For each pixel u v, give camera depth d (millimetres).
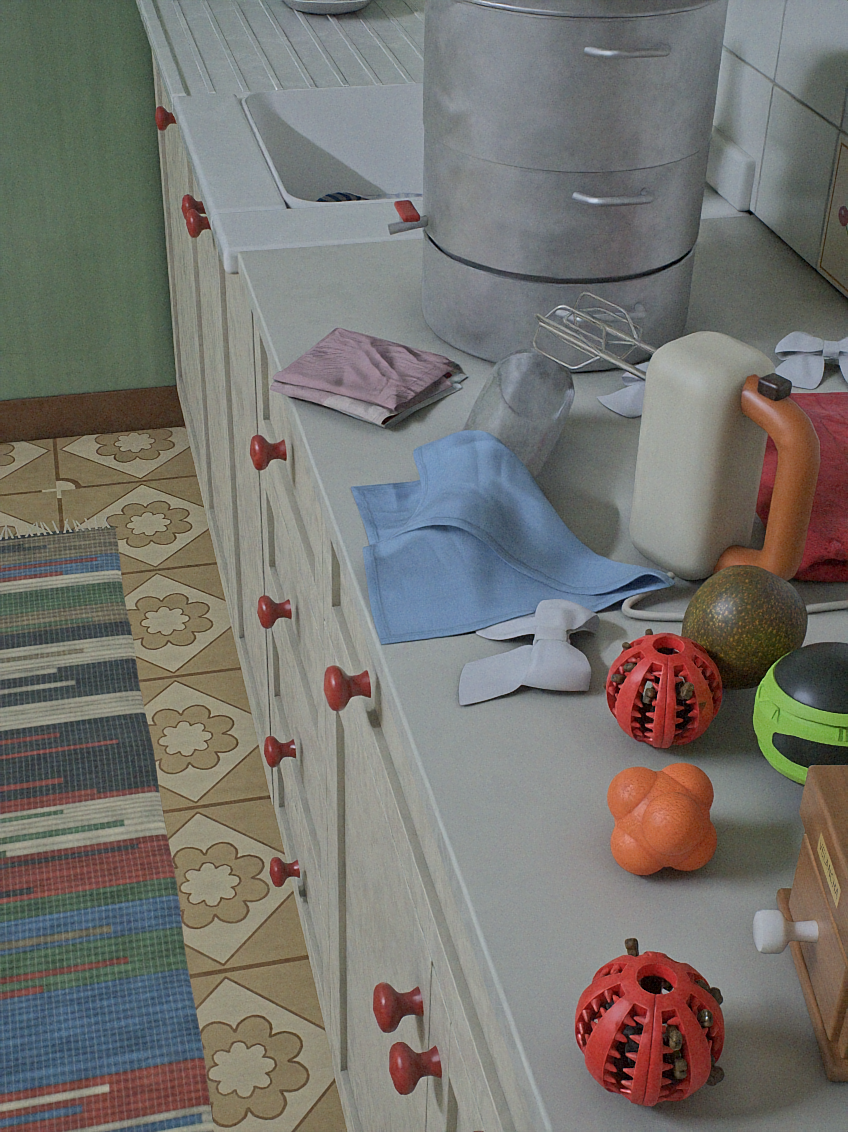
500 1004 793
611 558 1130
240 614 2223
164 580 2611
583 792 920
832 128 1505
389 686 1005
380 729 1173
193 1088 1763
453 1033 990
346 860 1448
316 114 2068
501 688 993
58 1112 1732
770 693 898
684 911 843
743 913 842
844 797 773
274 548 1737
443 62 1283
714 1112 736
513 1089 876
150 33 2267
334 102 2066
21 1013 1846
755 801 917
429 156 1356
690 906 846
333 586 1294
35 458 2940
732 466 1045
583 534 1156
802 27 1542
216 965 1918
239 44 2246
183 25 2314
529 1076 752
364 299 1498
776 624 940
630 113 1246
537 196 1284
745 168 1679
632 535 1118
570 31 1205
